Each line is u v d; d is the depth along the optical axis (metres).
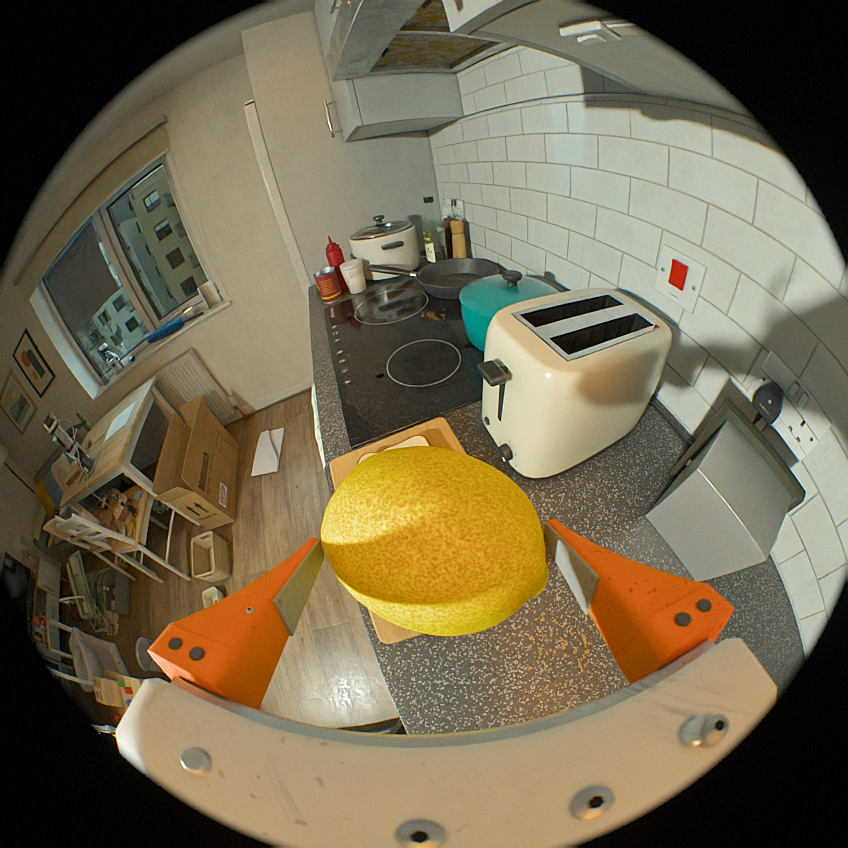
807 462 0.125
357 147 0.690
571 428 0.292
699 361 0.315
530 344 0.278
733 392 0.261
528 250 0.639
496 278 0.546
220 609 0.054
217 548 1.180
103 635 0.728
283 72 0.341
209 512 1.275
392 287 0.852
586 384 0.250
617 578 0.058
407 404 0.506
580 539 0.083
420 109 0.467
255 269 1.330
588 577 0.067
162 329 1.256
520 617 0.272
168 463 1.214
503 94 0.341
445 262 0.835
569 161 0.353
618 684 0.181
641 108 0.143
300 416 1.879
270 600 0.063
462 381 0.523
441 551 0.078
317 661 0.899
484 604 0.076
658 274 0.322
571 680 0.205
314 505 1.425
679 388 0.376
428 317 0.690
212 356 1.565
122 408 1.156
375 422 0.490
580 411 0.274
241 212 1.058
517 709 0.196
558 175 0.403
